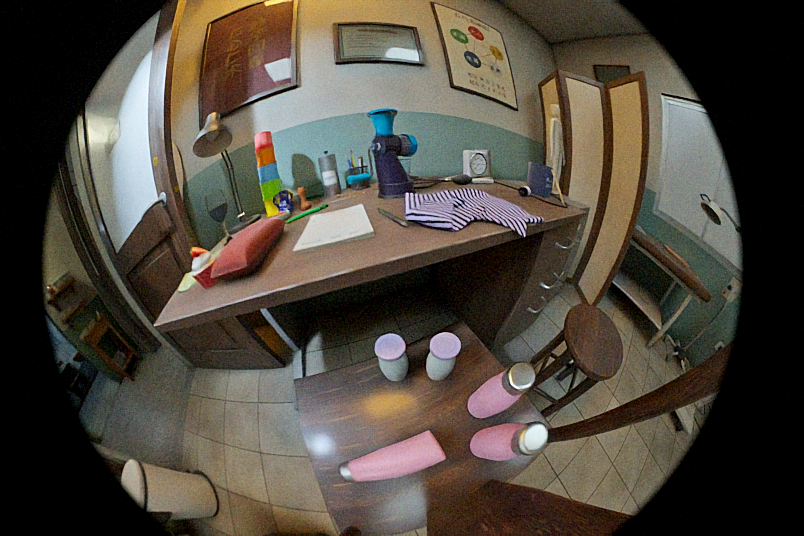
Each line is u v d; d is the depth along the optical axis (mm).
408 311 1070
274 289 186
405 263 224
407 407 270
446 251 235
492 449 113
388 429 233
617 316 540
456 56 434
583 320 323
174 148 224
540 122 785
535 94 615
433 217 271
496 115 722
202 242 591
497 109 696
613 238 482
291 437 433
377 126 377
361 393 302
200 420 280
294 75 354
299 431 469
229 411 437
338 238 268
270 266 234
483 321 705
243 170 538
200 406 361
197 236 559
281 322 733
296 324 915
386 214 339
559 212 348
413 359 364
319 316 1089
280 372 733
